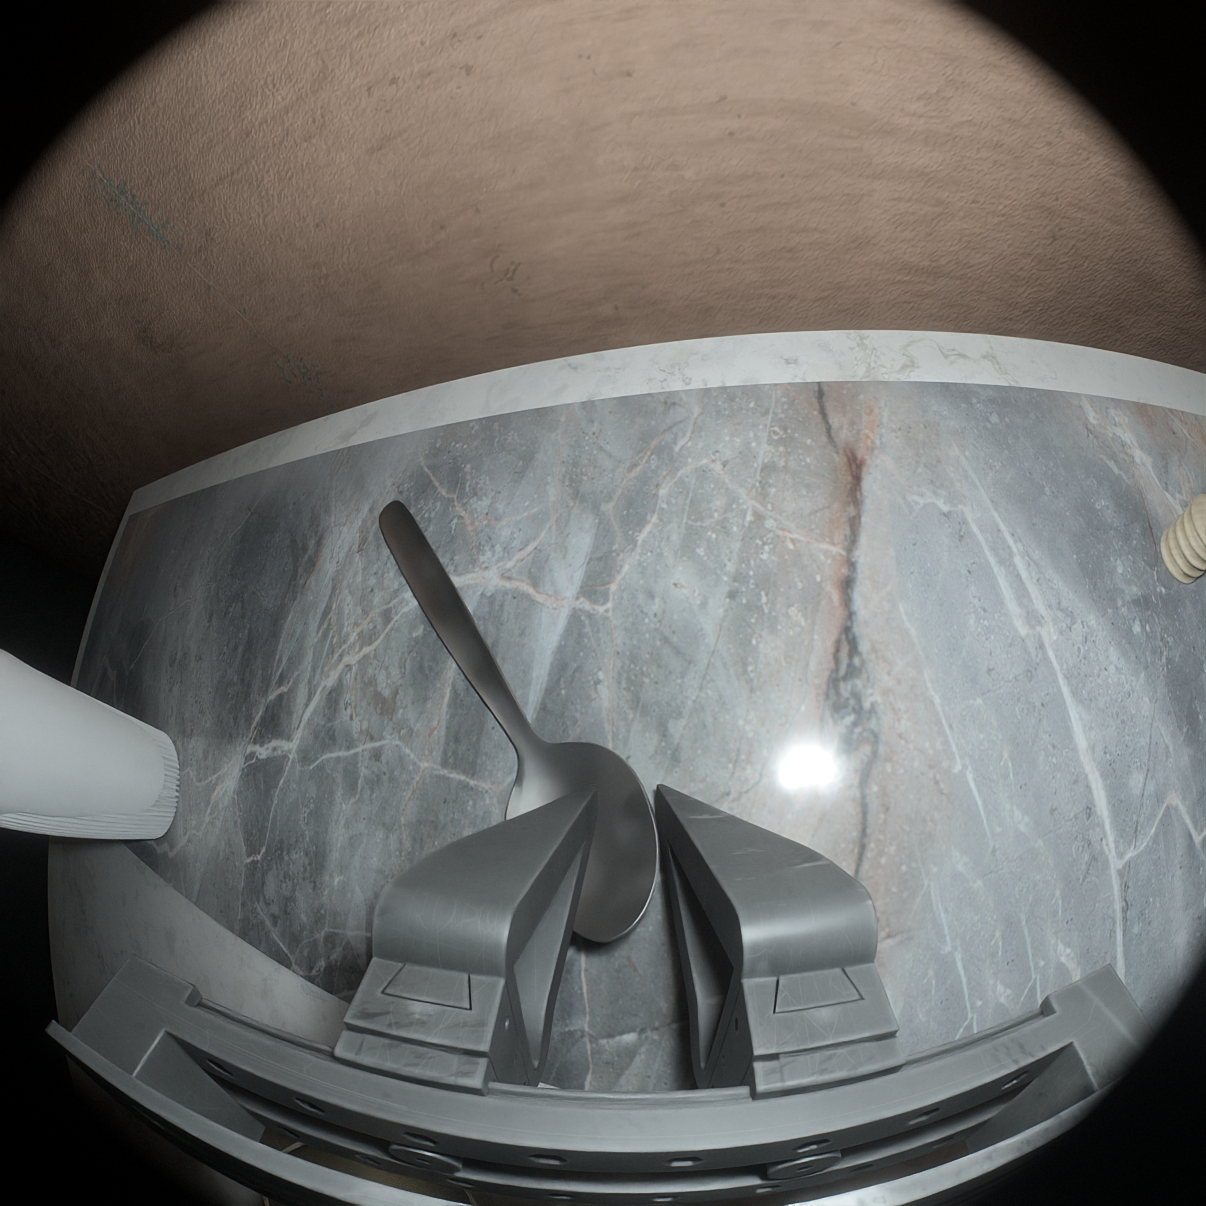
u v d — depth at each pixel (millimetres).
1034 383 143
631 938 129
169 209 171
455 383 239
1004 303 185
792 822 128
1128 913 78
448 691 176
